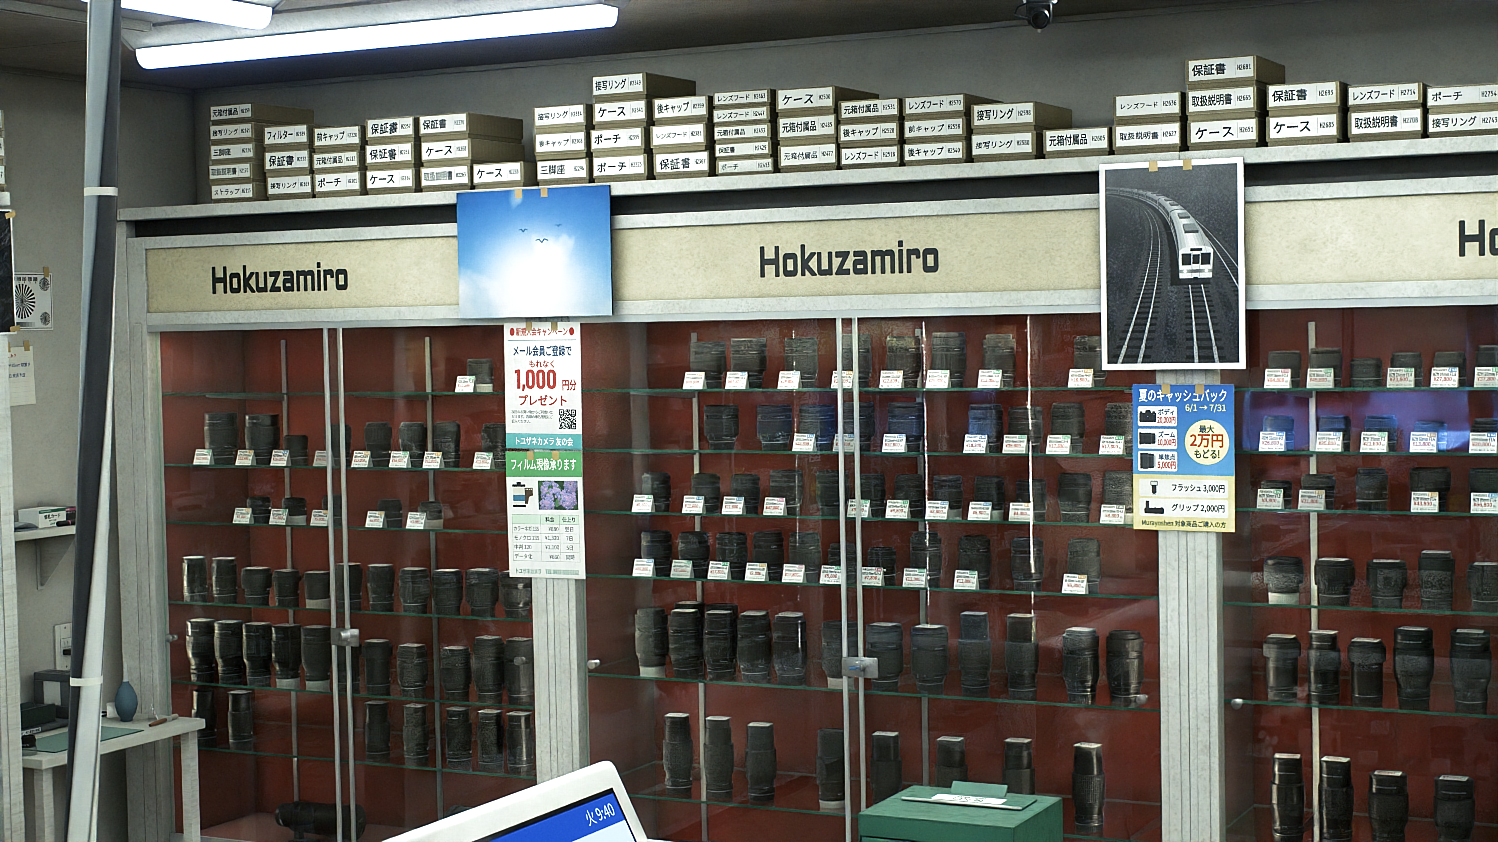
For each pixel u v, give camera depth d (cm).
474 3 448.1
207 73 580.0
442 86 581.5
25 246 563.5
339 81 595.2
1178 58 491.8
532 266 513.7
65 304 576.0
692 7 476.0
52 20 475.9
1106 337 451.6
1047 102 506.1
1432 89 423.8
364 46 467.4
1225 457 443.9
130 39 490.2
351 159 539.2
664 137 499.5
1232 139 441.0
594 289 506.4
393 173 533.9
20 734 500.8
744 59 540.8
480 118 528.3
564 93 564.6
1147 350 447.8
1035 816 290.9
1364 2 472.8
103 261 143.3
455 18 454.1
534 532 519.6
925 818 289.7
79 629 146.0
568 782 187.7
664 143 499.5
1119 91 498.2
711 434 508.8
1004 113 463.2
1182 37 491.1
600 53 554.2
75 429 579.2
